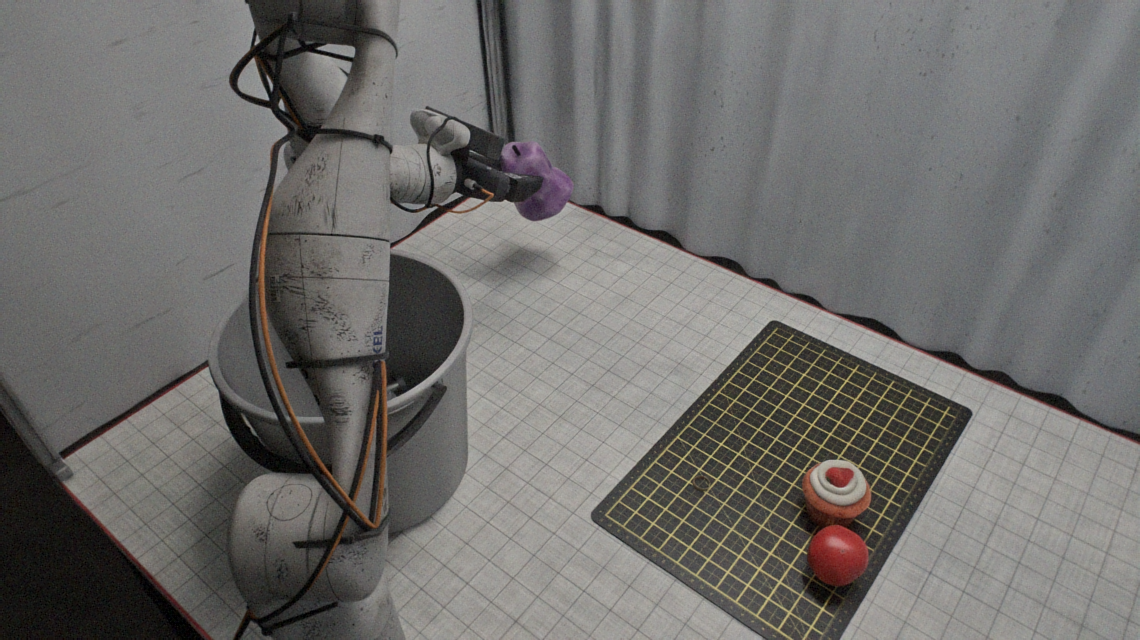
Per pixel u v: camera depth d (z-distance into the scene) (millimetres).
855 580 892
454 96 1379
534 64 1366
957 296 1092
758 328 1206
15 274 931
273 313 579
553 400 1108
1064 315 1013
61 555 1767
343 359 571
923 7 919
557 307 1255
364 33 581
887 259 1143
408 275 977
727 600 878
